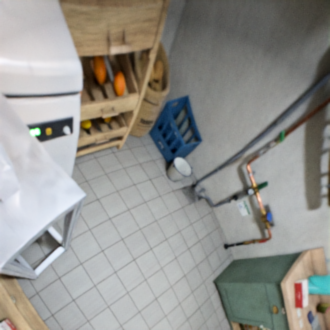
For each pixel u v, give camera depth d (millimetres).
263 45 1015
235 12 1056
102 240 1392
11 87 422
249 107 1109
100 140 1126
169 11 1154
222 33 1104
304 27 936
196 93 1277
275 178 1172
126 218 1460
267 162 1160
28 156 389
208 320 1884
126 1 661
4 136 367
